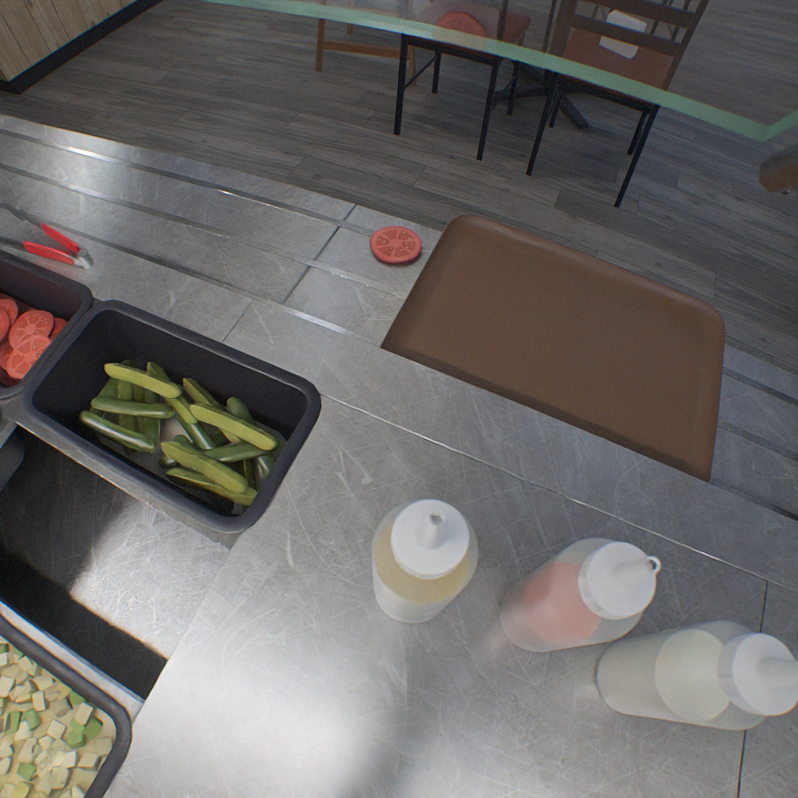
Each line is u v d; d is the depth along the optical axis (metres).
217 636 0.420
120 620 0.577
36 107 2.339
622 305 0.663
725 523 0.463
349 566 0.451
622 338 0.637
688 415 0.585
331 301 0.664
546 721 0.386
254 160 2.041
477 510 0.475
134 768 0.365
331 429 0.513
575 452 0.502
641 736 0.376
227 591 0.438
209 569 0.611
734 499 0.475
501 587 0.441
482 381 0.606
